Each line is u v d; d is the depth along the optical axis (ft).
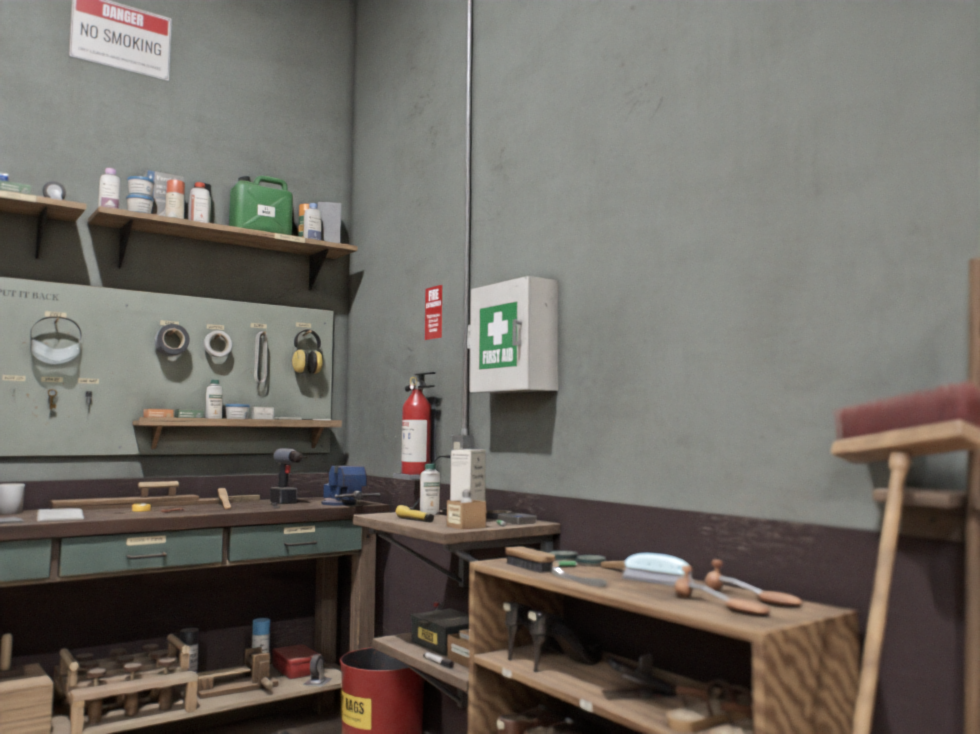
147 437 10.214
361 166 11.965
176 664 9.418
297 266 11.618
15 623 9.282
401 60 11.152
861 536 5.472
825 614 5.251
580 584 6.229
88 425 9.824
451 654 7.794
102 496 9.903
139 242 10.364
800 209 6.006
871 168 5.578
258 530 9.457
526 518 7.850
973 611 4.547
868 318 5.534
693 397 6.714
